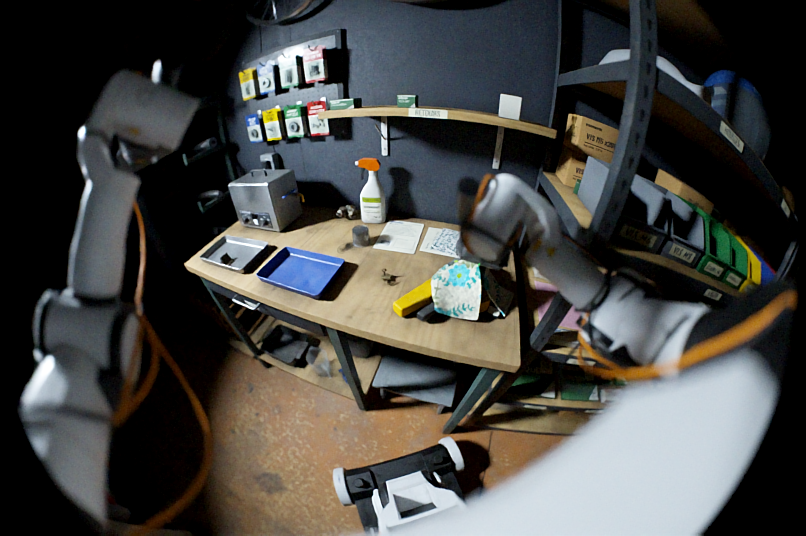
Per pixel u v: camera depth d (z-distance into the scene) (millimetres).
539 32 422
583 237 377
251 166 1102
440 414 1186
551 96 550
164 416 946
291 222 1010
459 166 824
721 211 353
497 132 694
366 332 580
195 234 1770
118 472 451
